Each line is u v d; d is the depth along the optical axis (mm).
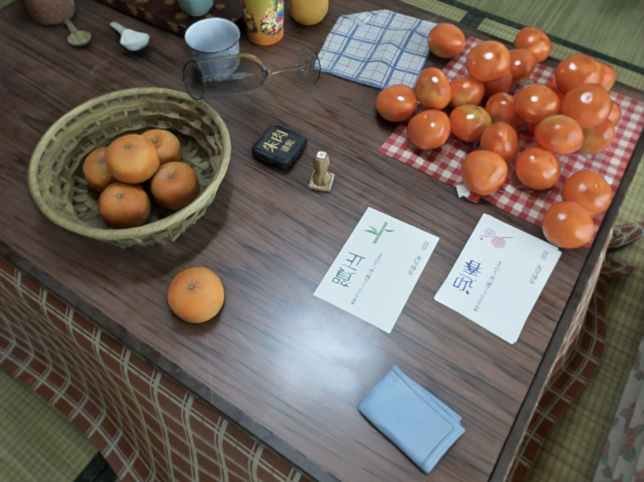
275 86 871
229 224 719
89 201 735
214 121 725
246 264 685
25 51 918
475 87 789
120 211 672
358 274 676
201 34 857
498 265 684
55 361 1040
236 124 823
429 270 681
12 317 1005
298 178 764
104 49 922
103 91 863
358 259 689
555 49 1686
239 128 818
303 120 829
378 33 946
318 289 664
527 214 729
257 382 600
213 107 844
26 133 811
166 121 781
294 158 764
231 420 579
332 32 945
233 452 641
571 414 1059
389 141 804
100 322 639
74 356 902
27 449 1018
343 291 663
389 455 558
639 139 809
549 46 868
